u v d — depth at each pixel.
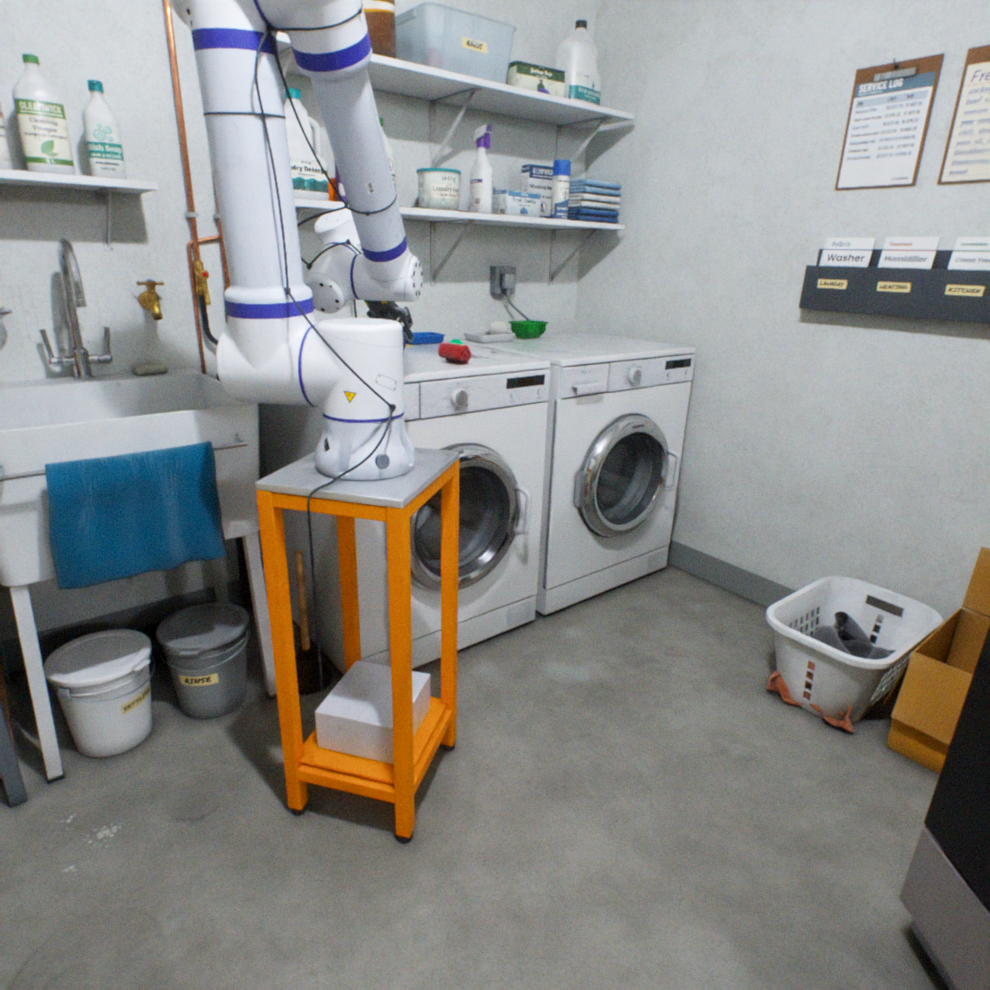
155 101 1.764
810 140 2.021
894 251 1.890
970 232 1.750
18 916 1.244
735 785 1.608
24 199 1.655
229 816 1.477
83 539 1.343
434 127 2.270
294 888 1.315
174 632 1.738
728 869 1.384
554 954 1.205
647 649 2.162
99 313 1.824
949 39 1.708
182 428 1.477
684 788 1.594
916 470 1.964
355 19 1.024
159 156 1.805
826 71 1.950
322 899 1.294
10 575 1.368
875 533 2.093
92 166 1.620
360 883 1.329
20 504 1.333
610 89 2.562
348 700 1.483
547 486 2.171
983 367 1.785
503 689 1.940
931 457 1.926
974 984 1.032
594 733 1.771
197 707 1.761
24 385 1.688
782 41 2.030
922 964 1.207
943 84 1.735
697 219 2.374
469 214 2.117
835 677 1.771
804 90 2.008
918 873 1.168
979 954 1.023
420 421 1.752
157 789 1.545
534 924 1.258
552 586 2.294
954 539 1.920
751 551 2.460
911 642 1.782
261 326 1.178
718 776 1.635
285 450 1.981
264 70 1.044
